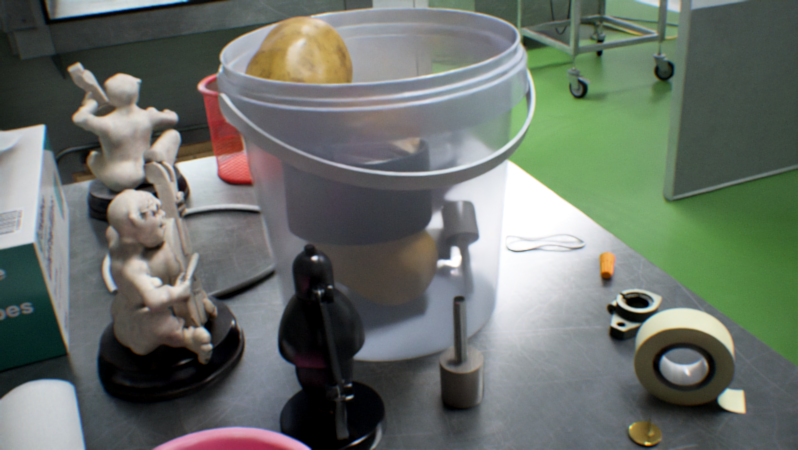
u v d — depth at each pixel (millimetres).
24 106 1683
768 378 467
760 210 2530
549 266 600
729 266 2231
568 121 3371
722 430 430
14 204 544
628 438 429
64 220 685
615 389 467
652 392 453
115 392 485
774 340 1909
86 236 692
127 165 712
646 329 446
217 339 500
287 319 412
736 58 2470
